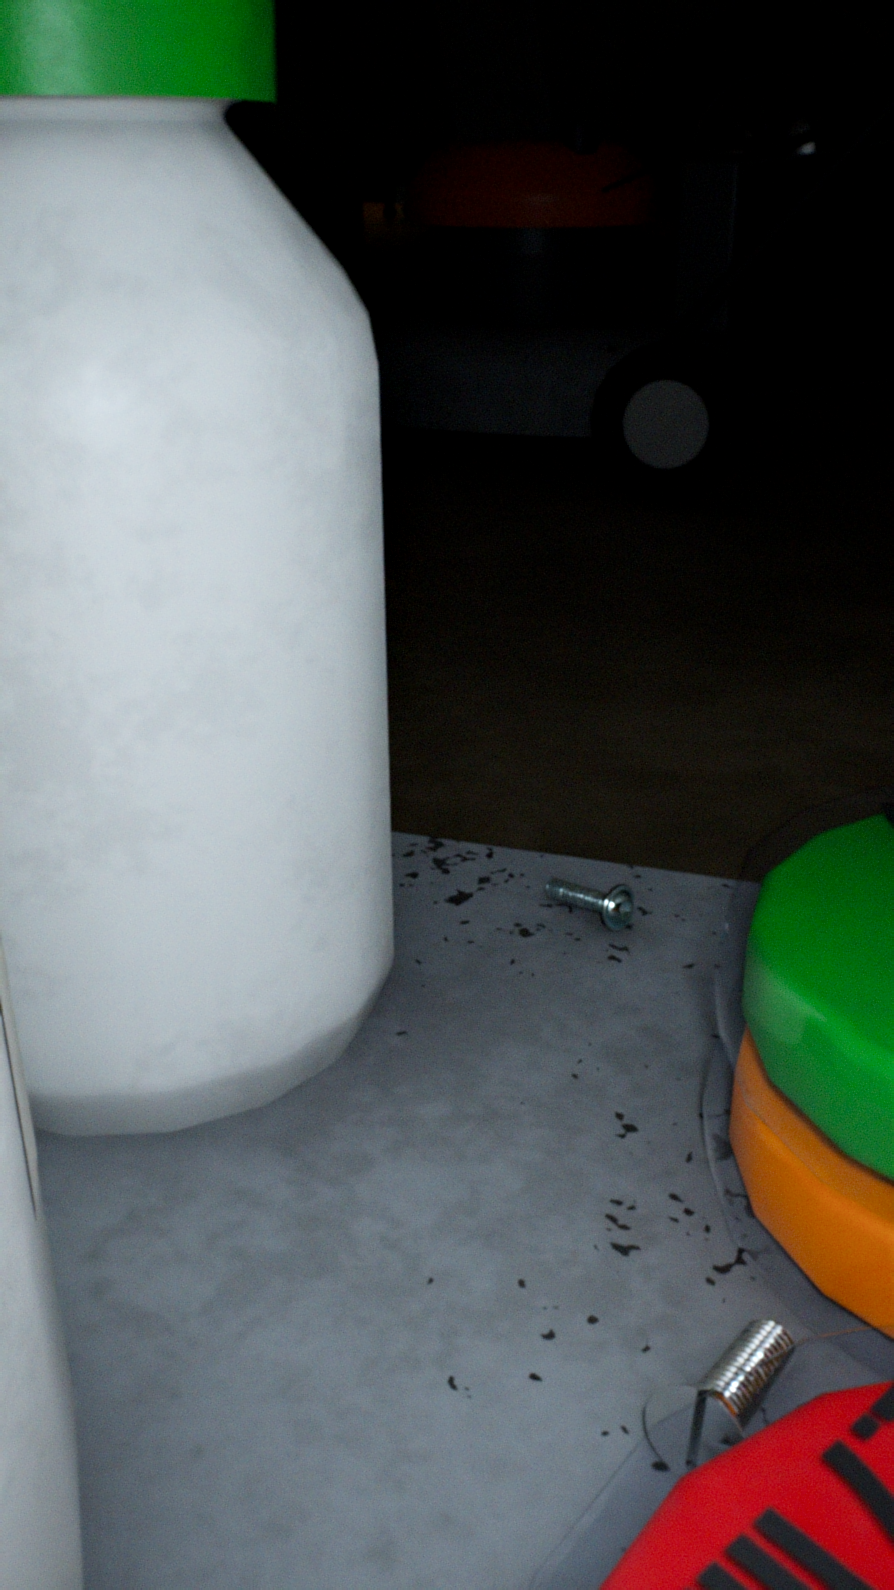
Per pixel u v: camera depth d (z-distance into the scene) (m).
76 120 0.241
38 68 0.228
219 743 0.267
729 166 1.554
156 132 0.248
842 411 2.193
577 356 1.656
